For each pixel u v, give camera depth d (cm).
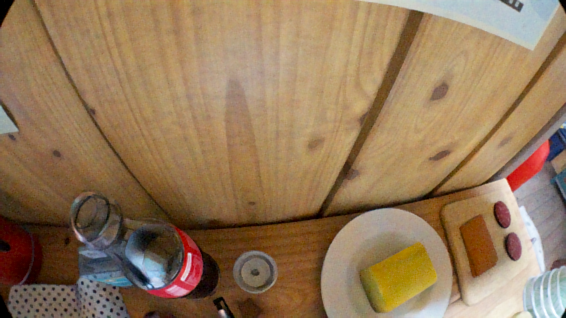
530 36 7.6
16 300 10.0
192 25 7.2
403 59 10.2
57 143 10.0
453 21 7.8
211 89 10.0
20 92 6.3
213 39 8.0
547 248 97.1
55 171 12.1
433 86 11.5
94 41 6.4
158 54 7.9
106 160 13.0
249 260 21.7
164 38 7.4
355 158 17.3
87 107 9.0
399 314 19.4
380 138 15.1
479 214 25.9
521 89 12.5
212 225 24.1
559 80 10.9
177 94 9.8
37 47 5.5
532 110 14.6
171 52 8.0
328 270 21.0
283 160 15.6
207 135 12.5
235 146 13.7
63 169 12.1
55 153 10.6
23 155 9.7
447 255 22.1
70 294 15.4
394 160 18.0
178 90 9.6
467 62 9.9
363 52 9.6
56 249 18.7
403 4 7.2
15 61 5.1
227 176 16.3
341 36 8.7
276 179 17.6
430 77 10.9
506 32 7.7
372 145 15.7
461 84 11.4
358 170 18.4
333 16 7.8
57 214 18.1
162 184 15.9
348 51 9.4
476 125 15.5
